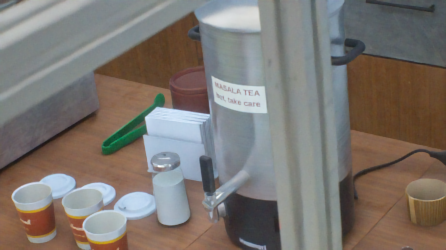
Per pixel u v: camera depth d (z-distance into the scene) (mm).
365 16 3140
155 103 2141
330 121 781
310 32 726
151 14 564
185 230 1707
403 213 1676
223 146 1531
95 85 2153
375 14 3113
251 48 1402
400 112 3224
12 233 1762
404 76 3151
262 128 1461
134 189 1858
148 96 2237
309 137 759
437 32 3000
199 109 1907
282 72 751
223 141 1525
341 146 1525
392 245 1593
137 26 555
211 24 1422
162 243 1678
